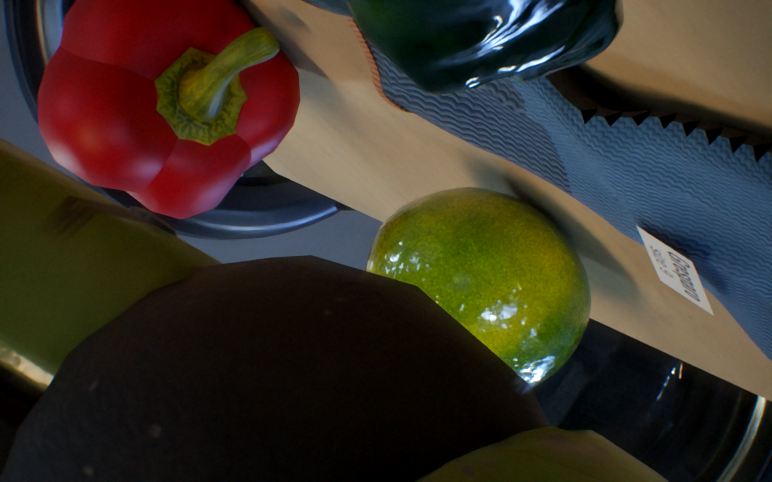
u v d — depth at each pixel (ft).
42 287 0.250
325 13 2.012
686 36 1.384
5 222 0.257
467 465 0.225
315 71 2.252
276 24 2.197
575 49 1.113
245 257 7.754
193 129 2.166
